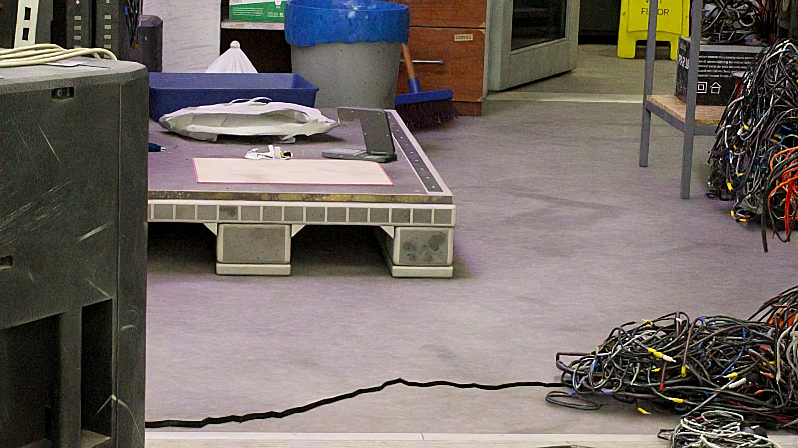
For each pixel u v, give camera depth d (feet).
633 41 25.862
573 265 13.500
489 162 17.500
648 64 17.396
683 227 14.942
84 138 6.594
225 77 16.381
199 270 12.934
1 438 6.691
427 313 12.027
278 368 10.703
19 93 6.344
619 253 13.939
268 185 12.986
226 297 12.237
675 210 15.602
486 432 9.744
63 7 15.750
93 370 6.915
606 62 25.345
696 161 17.968
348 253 13.609
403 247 12.889
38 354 6.814
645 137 17.528
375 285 12.701
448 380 10.577
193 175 13.243
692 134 15.994
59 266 6.596
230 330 11.456
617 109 21.123
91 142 6.622
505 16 21.859
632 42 25.863
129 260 6.852
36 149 6.437
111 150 6.699
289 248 12.831
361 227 14.495
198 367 10.665
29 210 6.454
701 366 10.074
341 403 10.141
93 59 6.928
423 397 10.301
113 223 6.760
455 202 15.590
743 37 16.846
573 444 9.574
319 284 12.671
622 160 17.871
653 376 10.278
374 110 13.901
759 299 12.717
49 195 6.512
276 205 12.743
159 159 13.805
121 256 6.814
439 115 19.110
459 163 17.390
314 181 13.139
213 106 14.943
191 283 12.567
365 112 13.941
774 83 14.893
